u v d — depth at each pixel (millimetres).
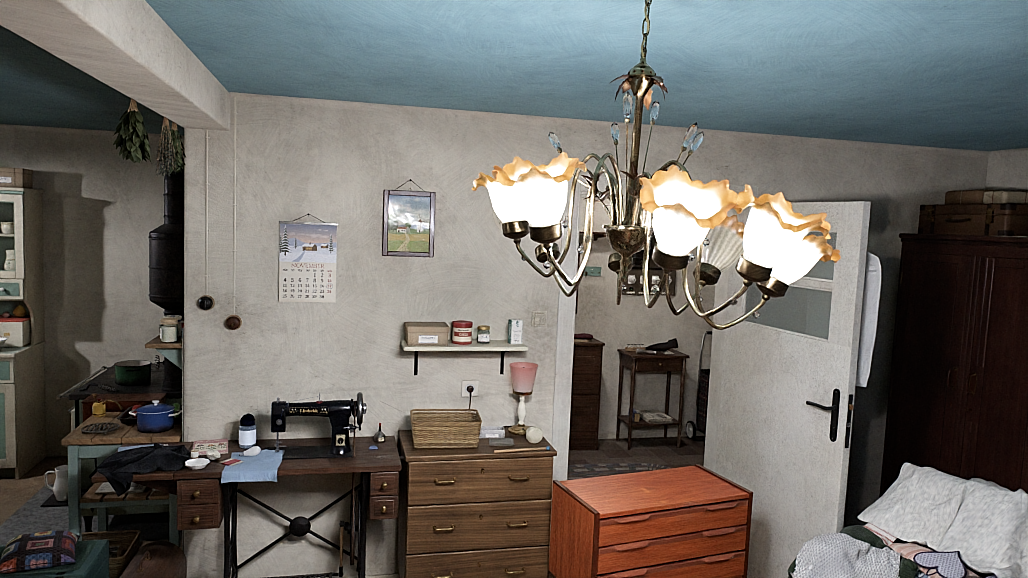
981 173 4294
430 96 3156
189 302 3338
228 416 3427
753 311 1495
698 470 3503
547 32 2021
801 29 1887
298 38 2211
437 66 2531
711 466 4183
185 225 3306
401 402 3614
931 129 3500
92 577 3066
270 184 3370
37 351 5111
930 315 3909
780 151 3970
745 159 3926
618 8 1772
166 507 4106
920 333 3974
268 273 3407
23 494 4601
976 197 3862
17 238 4849
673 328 6392
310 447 3344
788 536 3486
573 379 5884
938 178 4227
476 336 3671
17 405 4809
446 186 3562
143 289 5356
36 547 2993
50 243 5183
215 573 3484
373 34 2124
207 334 3370
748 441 3775
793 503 3455
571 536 3097
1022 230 3613
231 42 2300
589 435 5964
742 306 3838
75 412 3948
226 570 3141
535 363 3759
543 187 1242
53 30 1524
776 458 3571
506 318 3699
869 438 4291
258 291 3404
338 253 3473
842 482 3186
